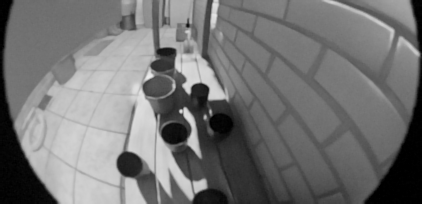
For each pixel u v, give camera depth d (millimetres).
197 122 421
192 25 1930
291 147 177
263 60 304
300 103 181
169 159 275
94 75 766
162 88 480
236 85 467
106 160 284
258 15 319
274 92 259
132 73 908
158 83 465
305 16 165
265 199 161
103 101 581
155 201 140
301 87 183
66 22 93
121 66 966
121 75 856
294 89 200
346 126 79
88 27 162
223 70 618
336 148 80
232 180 234
